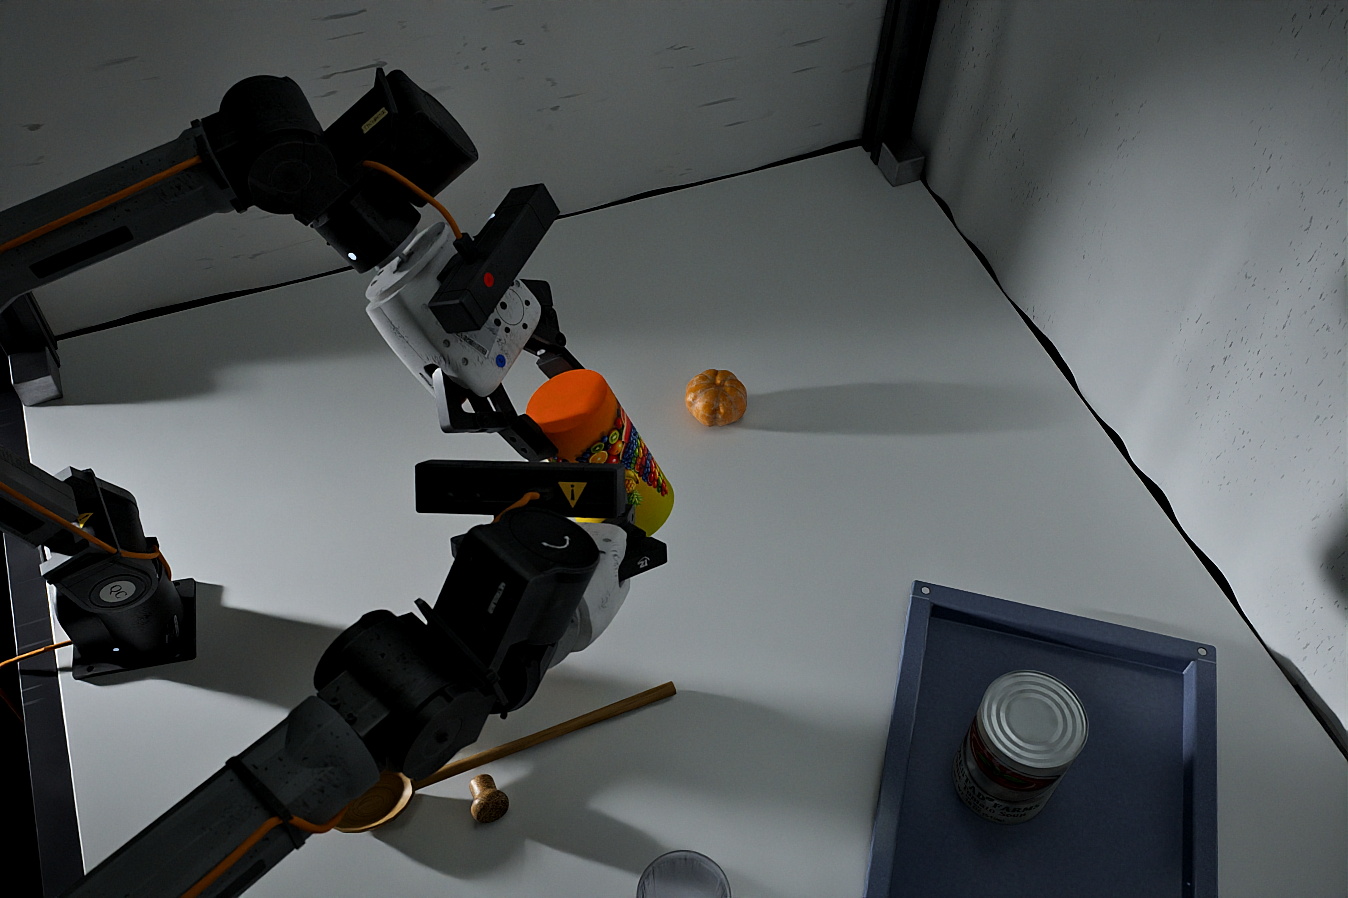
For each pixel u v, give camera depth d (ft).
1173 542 4.051
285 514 4.006
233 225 4.326
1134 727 3.670
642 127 4.668
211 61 3.846
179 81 3.867
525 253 2.902
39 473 3.178
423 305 2.941
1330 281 3.233
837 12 4.598
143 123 3.936
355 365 4.368
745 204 4.895
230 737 3.569
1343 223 3.154
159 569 3.559
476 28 4.111
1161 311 3.891
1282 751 3.646
